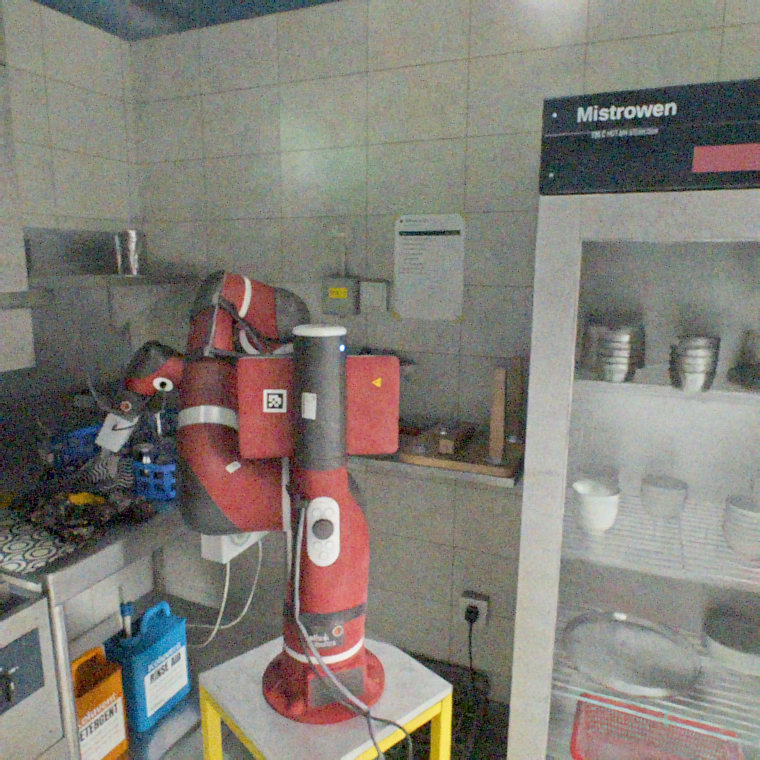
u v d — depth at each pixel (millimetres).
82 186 1922
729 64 1372
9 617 1031
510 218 1631
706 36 1380
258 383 937
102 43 1941
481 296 1700
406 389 1843
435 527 1883
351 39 1726
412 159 1713
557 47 1512
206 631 2026
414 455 1525
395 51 1680
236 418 1070
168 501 1536
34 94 1746
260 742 896
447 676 1957
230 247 2017
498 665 1875
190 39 1943
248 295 1180
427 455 1524
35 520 1355
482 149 1630
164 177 2079
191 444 1008
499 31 1561
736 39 1358
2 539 1304
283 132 1864
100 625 2051
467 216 1670
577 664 1368
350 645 969
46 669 1106
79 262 1936
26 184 1749
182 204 2067
